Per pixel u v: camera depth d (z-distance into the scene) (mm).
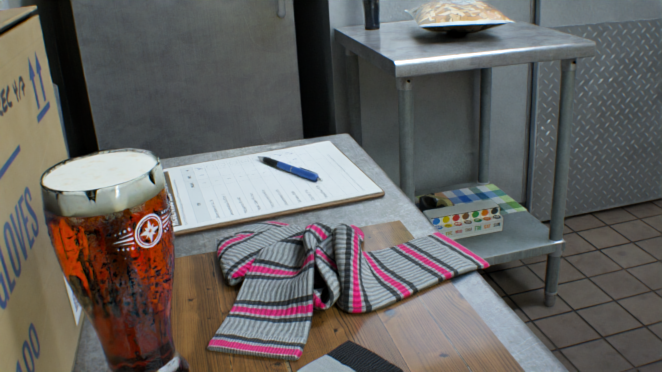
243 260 630
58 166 444
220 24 2051
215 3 2024
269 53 2124
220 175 895
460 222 2003
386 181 849
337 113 2236
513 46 1668
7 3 1750
